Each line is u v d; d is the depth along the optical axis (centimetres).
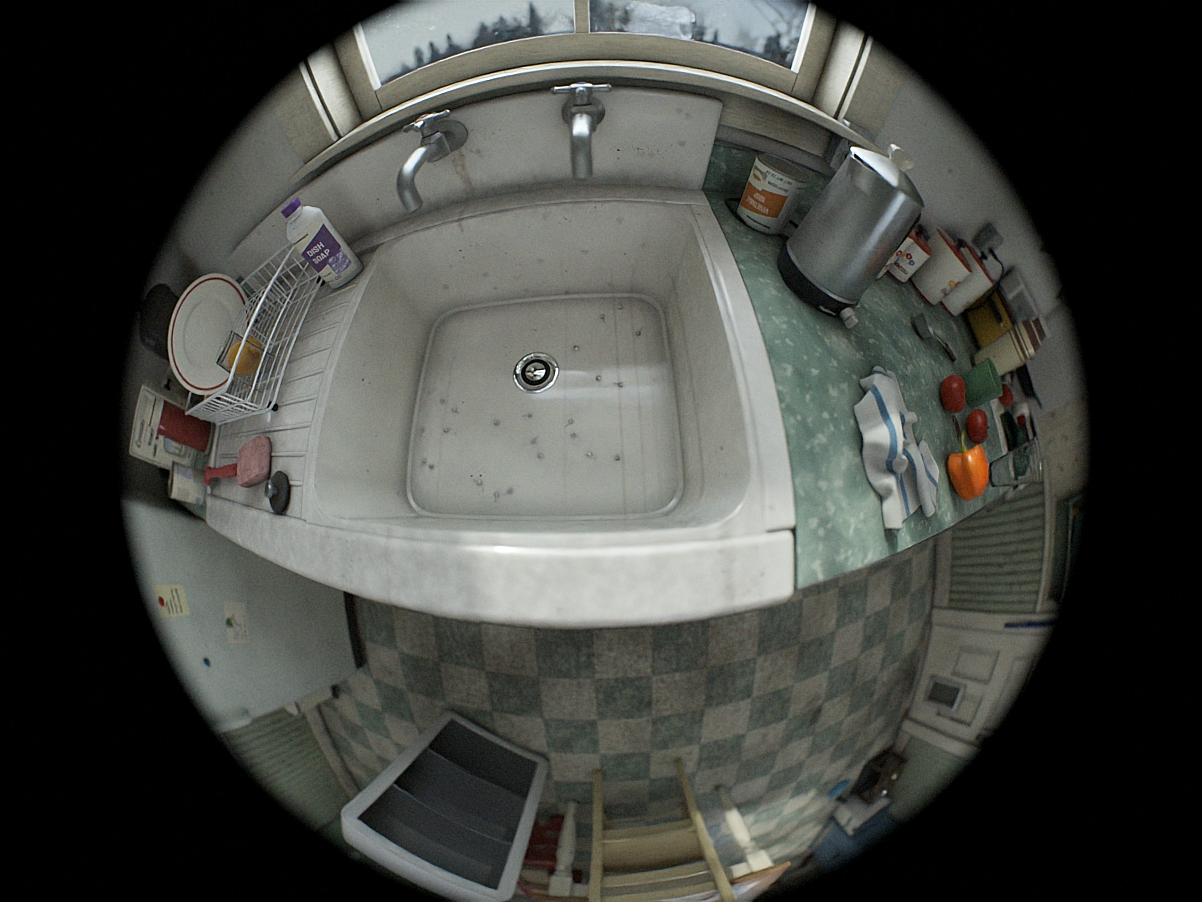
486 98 20.5
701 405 39.5
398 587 23.4
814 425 28.2
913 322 33.6
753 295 32.4
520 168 33.4
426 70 14.1
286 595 58.9
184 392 22.9
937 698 52.7
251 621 37.5
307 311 34.7
